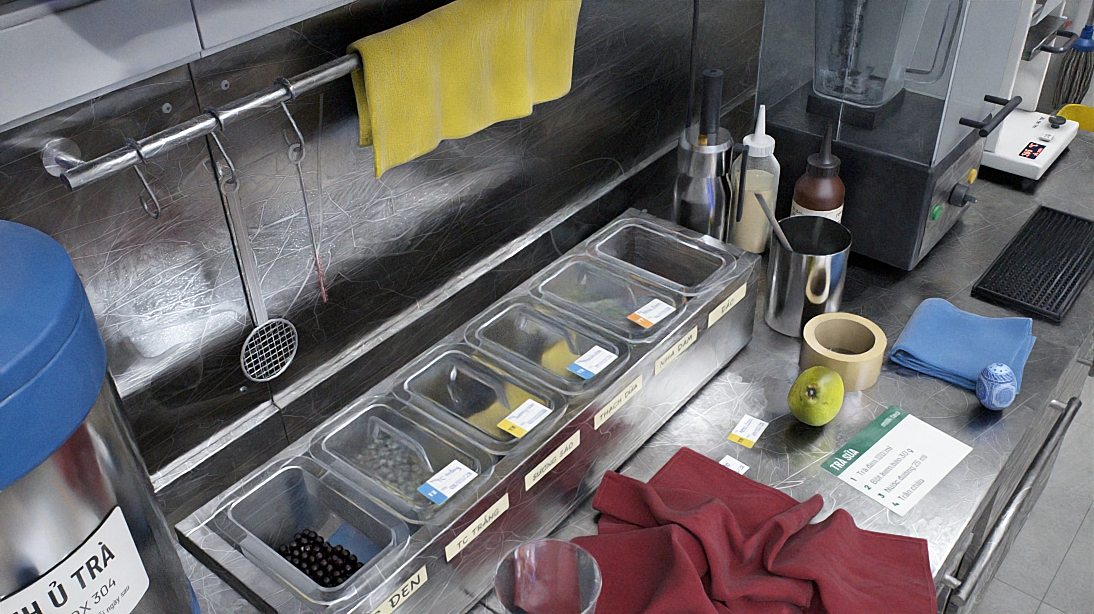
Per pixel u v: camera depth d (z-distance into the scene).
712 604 0.908
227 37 0.849
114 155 0.787
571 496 1.062
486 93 1.093
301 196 1.017
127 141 0.799
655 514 1.005
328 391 1.136
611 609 0.978
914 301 1.380
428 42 0.995
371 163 1.077
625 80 1.404
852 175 1.402
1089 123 3.188
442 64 1.029
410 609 0.892
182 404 0.993
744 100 1.689
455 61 1.036
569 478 1.043
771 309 1.326
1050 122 1.697
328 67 0.921
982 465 1.125
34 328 0.511
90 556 0.571
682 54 1.499
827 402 1.140
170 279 0.929
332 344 1.131
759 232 1.463
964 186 1.426
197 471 1.025
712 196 1.316
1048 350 1.287
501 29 1.074
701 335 1.177
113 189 0.851
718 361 1.247
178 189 0.901
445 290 1.258
